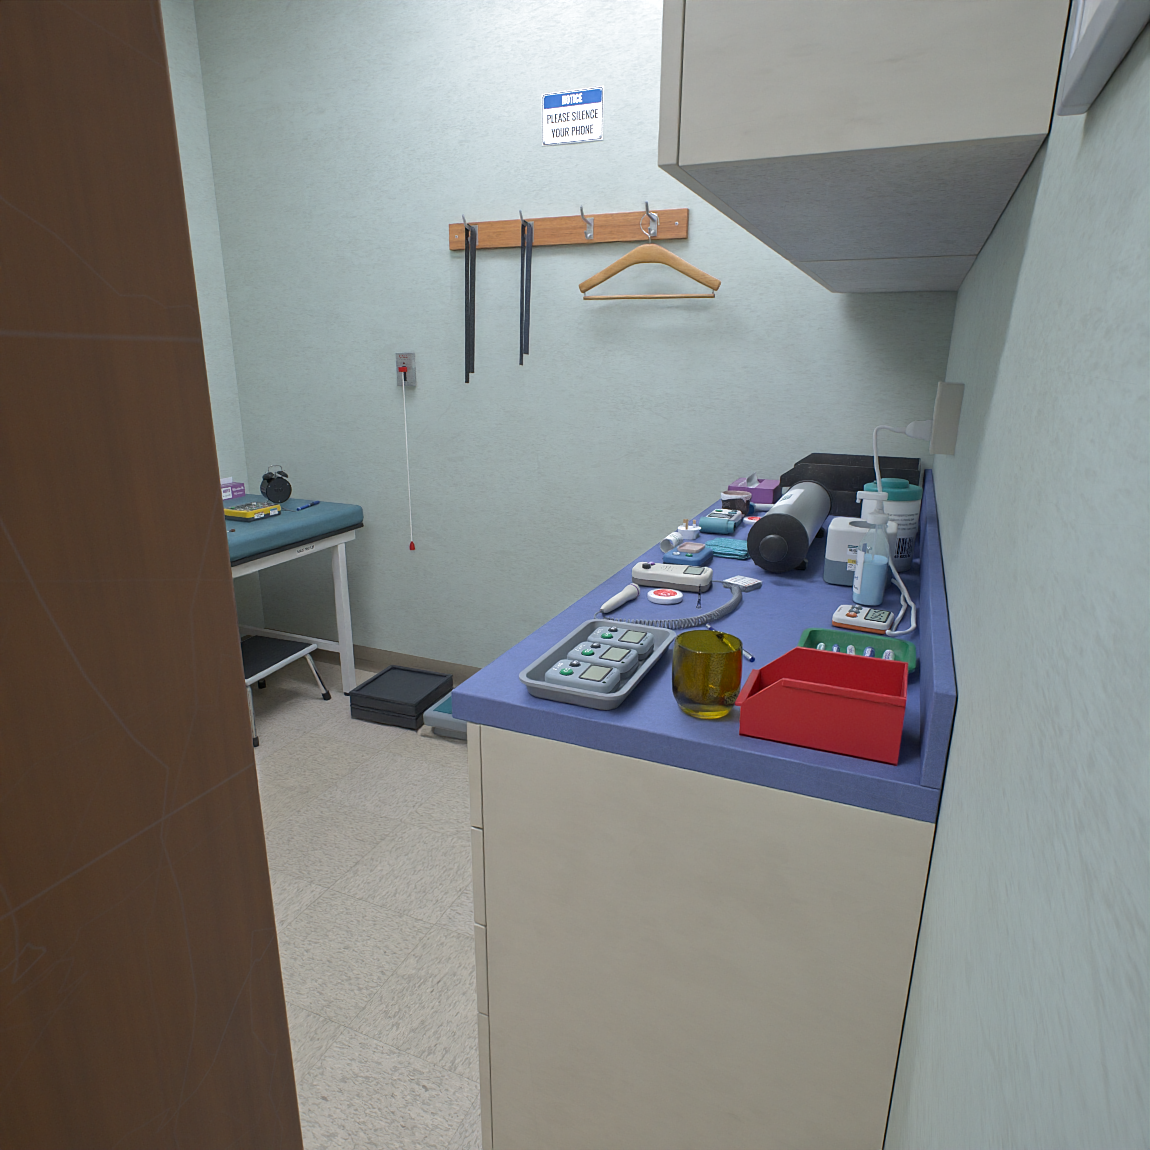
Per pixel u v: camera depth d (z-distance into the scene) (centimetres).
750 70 64.8
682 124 68.0
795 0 62.2
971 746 57.5
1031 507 45.0
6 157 7.5
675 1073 95.5
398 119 248.7
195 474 9.8
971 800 53.8
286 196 273.1
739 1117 93.3
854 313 210.5
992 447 69.8
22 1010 8.7
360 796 226.0
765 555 138.9
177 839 10.3
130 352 8.9
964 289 164.0
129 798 9.6
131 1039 10.1
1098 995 22.6
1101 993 22.3
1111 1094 20.5
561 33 221.9
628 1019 96.3
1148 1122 18.0
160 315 9.1
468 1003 154.4
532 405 256.1
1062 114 43.3
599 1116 102.8
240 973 11.7
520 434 260.6
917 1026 69.0
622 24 214.9
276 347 292.2
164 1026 10.5
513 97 232.2
